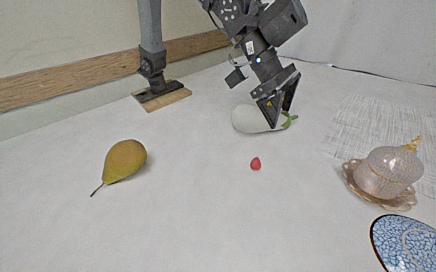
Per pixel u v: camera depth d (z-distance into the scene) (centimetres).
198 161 37.1
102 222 28.3
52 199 32.5
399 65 57.6
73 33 71.8
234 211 28.0
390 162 23.9
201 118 50.2
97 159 40.1
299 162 34.8
